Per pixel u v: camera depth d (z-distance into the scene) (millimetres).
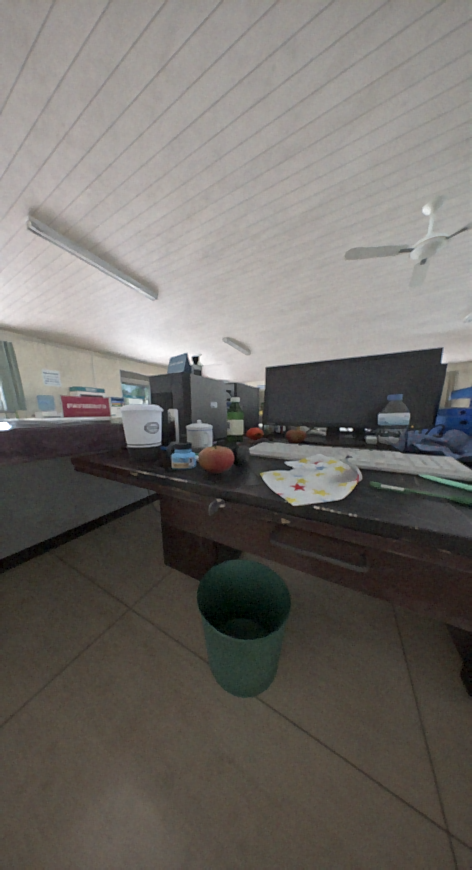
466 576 222
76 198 1443
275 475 360
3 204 1481
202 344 4558
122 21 791
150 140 1138
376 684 523
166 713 475
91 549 1047
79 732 447
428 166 1266
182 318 3293
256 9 769
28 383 3994
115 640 628
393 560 253
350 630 653
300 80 935
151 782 386
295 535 309
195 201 1468
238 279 2334
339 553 283
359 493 295
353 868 313
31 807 363
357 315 3225
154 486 400
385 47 851
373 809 359
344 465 354
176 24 798
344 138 1134
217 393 839
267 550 337
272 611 624
